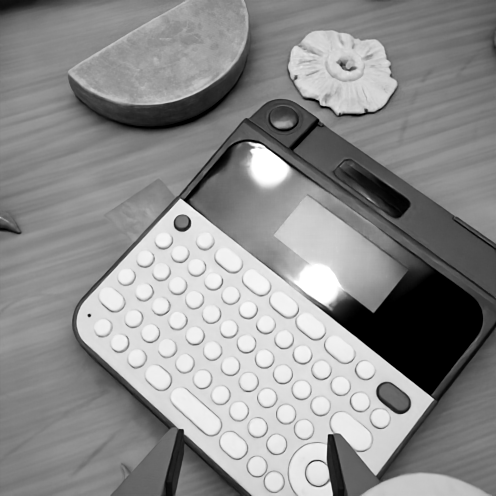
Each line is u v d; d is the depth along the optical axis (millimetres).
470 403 374
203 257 372
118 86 428
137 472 201
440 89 464
